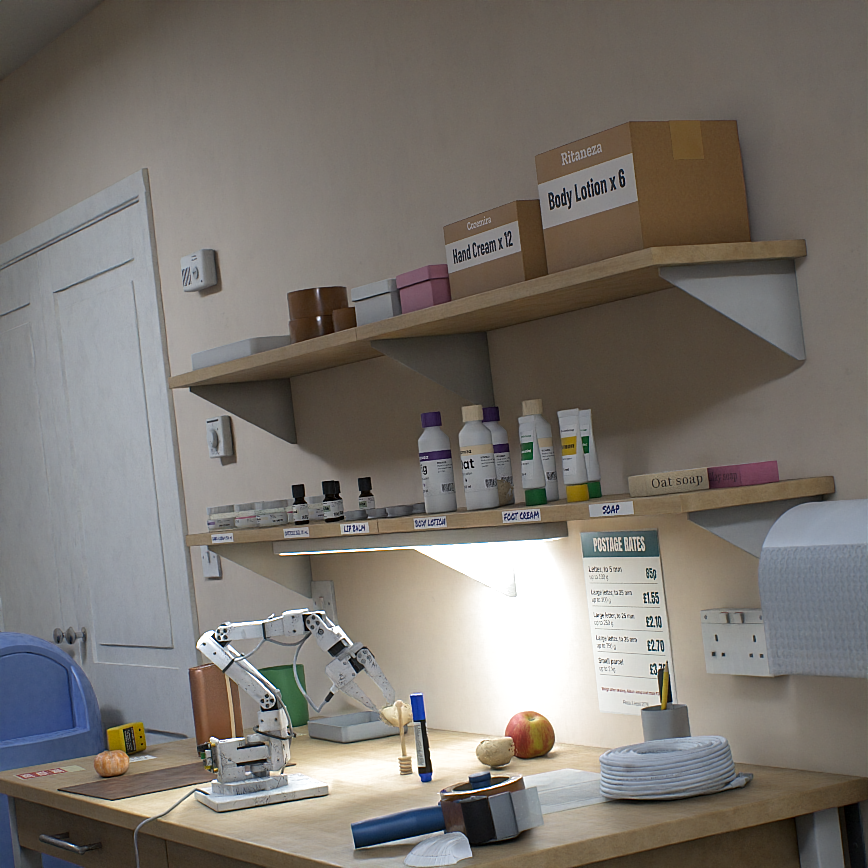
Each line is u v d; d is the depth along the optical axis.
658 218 2.511
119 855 3.100
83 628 5.126
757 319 2.534
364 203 3.583
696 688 2.838
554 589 3.143
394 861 2.328
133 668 4.842
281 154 3.863
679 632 2.862
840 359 2.511
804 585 2.258
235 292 4.110
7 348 5.499
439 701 3.504
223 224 4.133
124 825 2.978
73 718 4.815
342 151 3.640
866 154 2.436
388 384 3.565
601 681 3.046
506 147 3.151
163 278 4.444
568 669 3.128
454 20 3.255
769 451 2.649
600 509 2.575
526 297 2.688
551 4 3.005
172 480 4.466
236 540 3.610
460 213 3.293
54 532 5.306
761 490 2.482
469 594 3.379
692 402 2.787
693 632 2.833
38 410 5.319
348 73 3.593
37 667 4.775
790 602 2.282
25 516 5.492
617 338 2.932
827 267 2.516
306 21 3.720
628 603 2.964
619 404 2.942
